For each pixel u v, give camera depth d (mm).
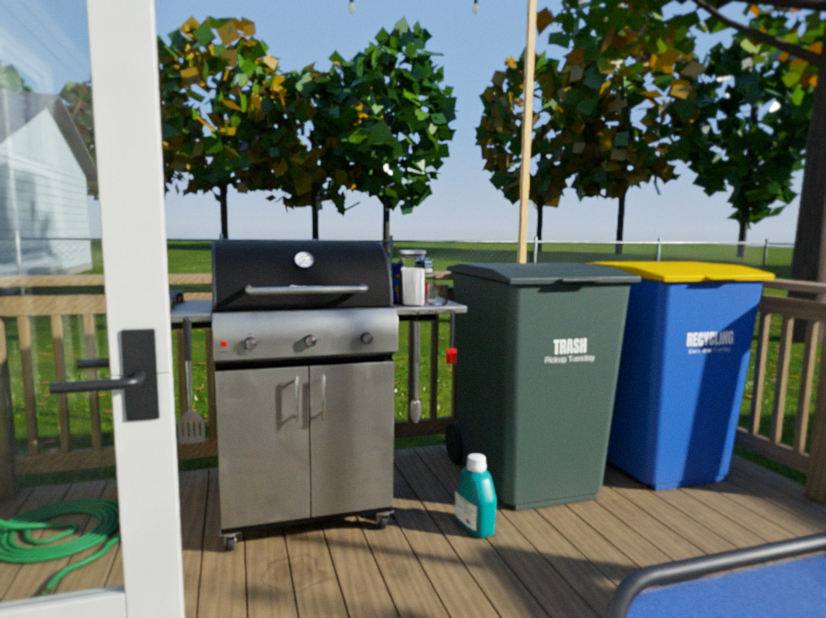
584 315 2380
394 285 2302
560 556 2135
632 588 643
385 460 2216
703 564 676
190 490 2628
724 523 2393
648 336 2581
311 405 2098
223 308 1990
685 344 2566
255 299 2021
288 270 2077
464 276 2695
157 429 758
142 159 708
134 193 710
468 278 2651
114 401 738
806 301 2642
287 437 2089
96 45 676
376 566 2058
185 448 2744
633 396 2714
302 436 2105
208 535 2248
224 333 1930
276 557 2104
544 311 2320
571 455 2496
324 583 1955
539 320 2321
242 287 2012
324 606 1836
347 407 2140
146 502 767
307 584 1948
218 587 1926
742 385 2715
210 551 2138
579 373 2427
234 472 2050
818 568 731
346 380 2124
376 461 2205
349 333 2058
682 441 2668
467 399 2781
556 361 2382
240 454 2047
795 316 2695
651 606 655
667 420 2618
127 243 716
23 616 742
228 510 2063
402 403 4403
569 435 2473
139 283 727
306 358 2083
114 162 699
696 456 2712
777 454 2808
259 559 2090
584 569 2055
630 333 2699
